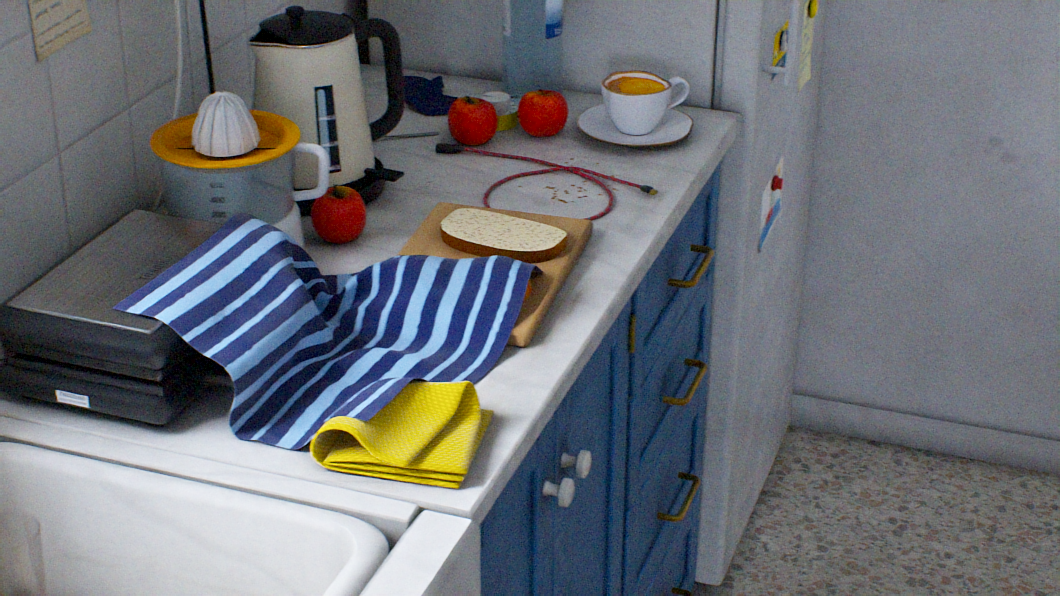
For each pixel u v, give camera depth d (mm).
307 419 1742
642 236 2126
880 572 2990
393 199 2219
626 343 2123
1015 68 2965
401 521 1595
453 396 1716
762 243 2725
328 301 1919
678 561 2687
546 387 1806
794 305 3141
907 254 3182
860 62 3053
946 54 2995
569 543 2046
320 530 1593
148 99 2129
